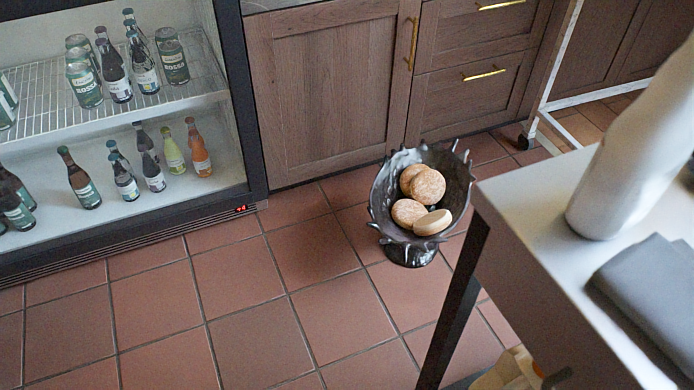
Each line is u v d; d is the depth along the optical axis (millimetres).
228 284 1441
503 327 1352
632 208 401
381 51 1359
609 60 1826
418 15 1312
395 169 1435
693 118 351
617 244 436
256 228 1590
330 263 1498
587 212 419
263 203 1585
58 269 1419
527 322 476
